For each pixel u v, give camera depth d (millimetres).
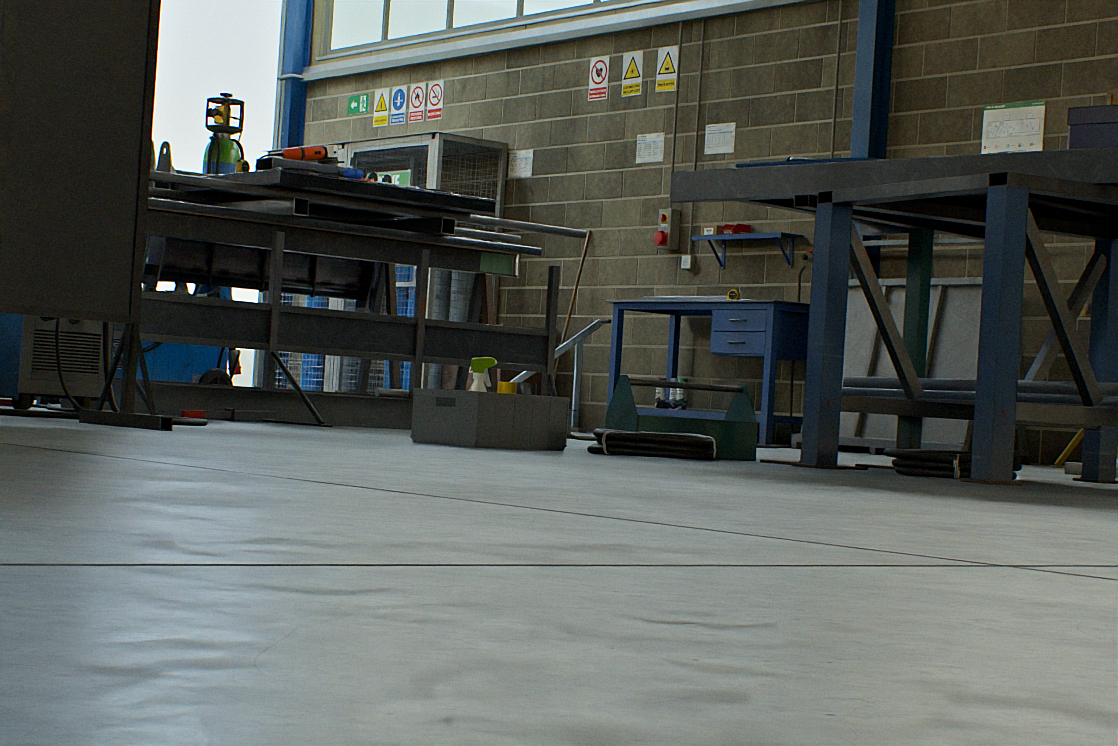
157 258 9839
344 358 15322
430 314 14419
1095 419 5761
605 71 14031
